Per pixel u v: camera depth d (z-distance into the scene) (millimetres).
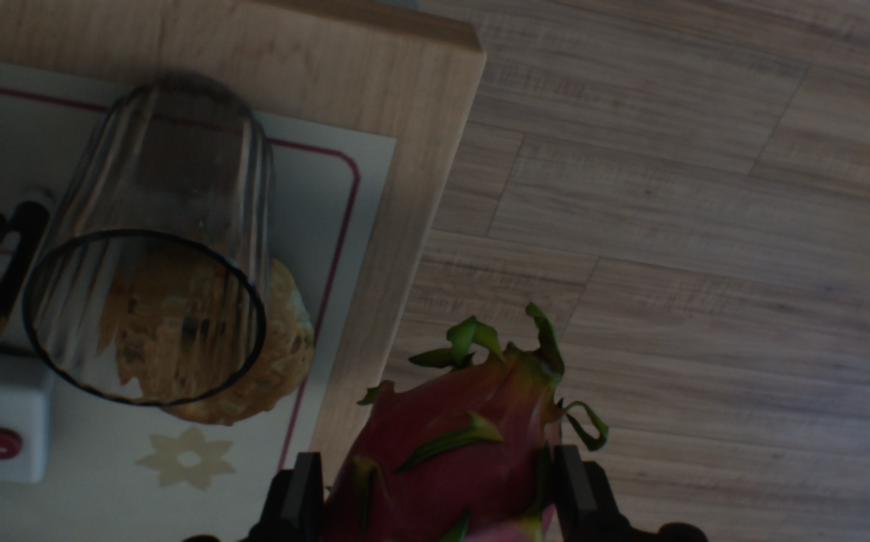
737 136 1273
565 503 254
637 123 1242
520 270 1384
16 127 313
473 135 1226
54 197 332
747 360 1561
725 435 1681
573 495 245
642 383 1571
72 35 295
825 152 1305
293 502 247
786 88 1232
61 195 331
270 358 354
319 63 310
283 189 339
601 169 1283
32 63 300
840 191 1352
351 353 396
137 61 303
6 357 365
